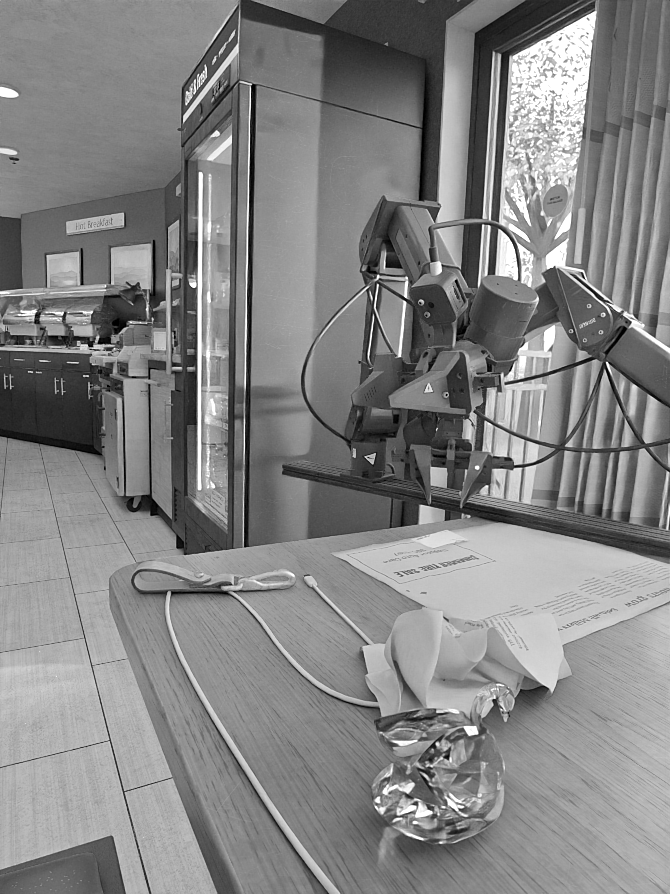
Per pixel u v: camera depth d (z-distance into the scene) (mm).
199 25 2598
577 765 324
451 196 1950
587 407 783
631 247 1223
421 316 613
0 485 4006
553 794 301
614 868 255
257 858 256
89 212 5871
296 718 361
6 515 3307
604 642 473
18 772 1307
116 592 537
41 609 2143
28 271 6535
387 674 401
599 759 330
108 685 1676
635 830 277
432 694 366
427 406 544
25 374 5611
